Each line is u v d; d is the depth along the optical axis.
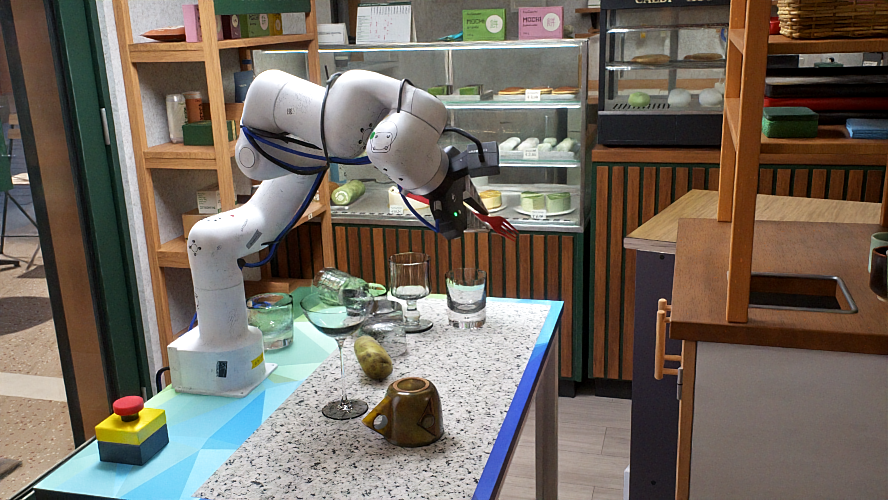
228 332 1.379
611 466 2.628
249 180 3.108
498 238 2.958
